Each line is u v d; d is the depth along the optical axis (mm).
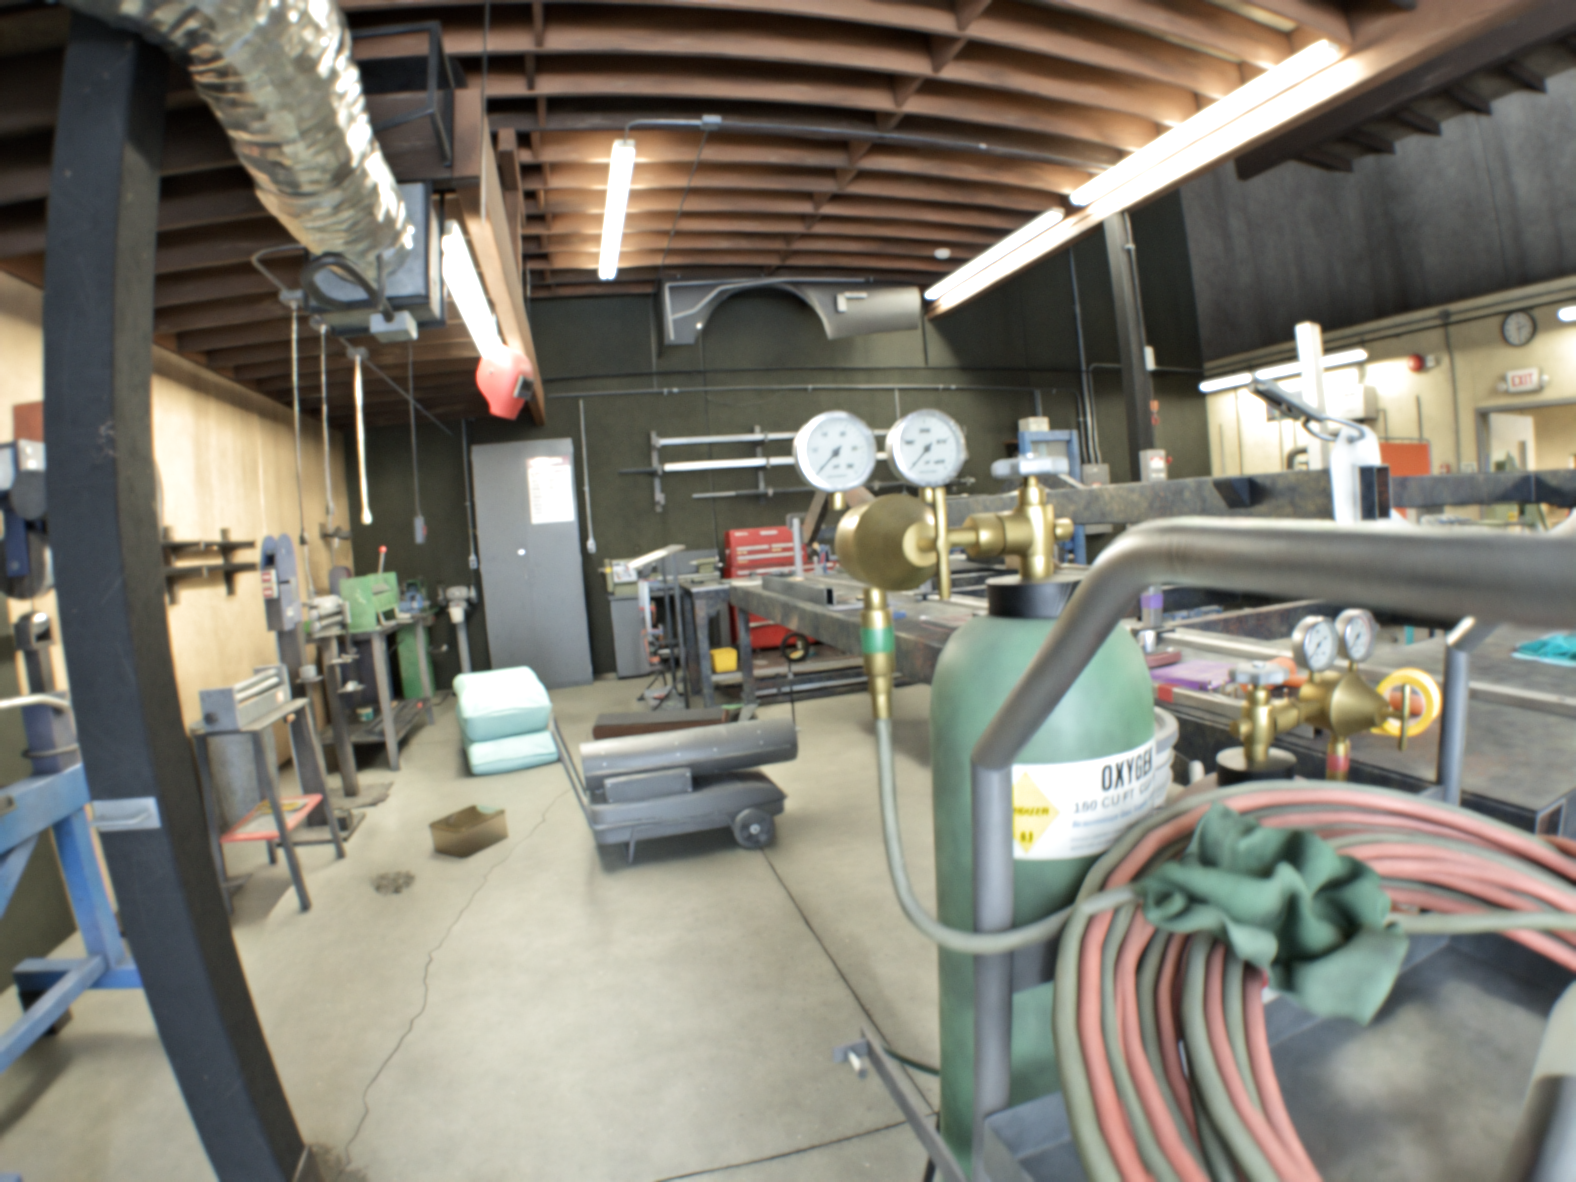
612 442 7564
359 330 2340
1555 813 656
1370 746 906
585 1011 2019
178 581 3437
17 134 1606
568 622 6992
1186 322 9434
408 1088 1636
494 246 2753
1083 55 3501
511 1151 1444
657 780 3105
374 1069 1699
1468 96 7217
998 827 443
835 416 531
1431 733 913
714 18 3364
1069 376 8954
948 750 571
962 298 7580
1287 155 8698
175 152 1789
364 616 4426
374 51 2931
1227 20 3289
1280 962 356
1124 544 303
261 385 4643
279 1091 1181
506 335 4040
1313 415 1170
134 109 937
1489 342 5727
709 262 6638
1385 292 9704
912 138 4409
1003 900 448
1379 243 9616
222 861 2505
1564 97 6442
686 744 3217
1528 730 850
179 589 3520
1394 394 6860
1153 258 9238
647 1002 2065
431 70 1759
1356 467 1215
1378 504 1226
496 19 3076
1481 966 553
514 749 4447
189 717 3489
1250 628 2174
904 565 504
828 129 4254
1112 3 3079
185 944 1032
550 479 6864
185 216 2140
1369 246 9797
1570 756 736
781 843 3209
